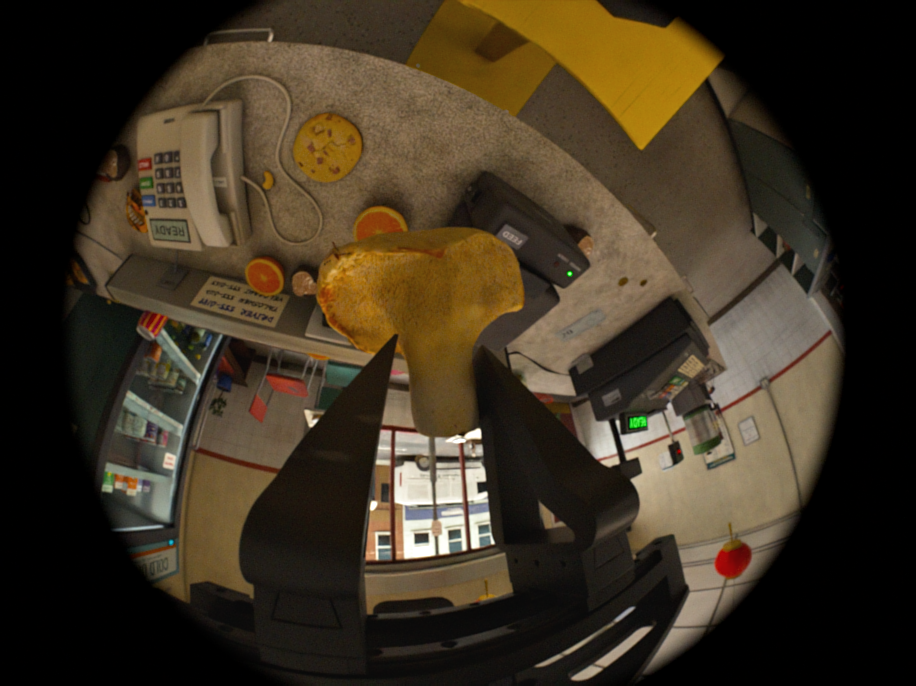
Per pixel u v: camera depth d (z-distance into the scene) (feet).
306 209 0.909
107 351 0.945
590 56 0.444
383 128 0.683
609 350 2.036
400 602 0.272
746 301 5.568
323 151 0.684
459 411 0.257
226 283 1.076
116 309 1.162
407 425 8.739
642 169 3.048
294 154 0.672
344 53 0.409
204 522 3.384
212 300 0.979
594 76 0.516
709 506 4.980
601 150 2.911
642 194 3.481
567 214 1.033
